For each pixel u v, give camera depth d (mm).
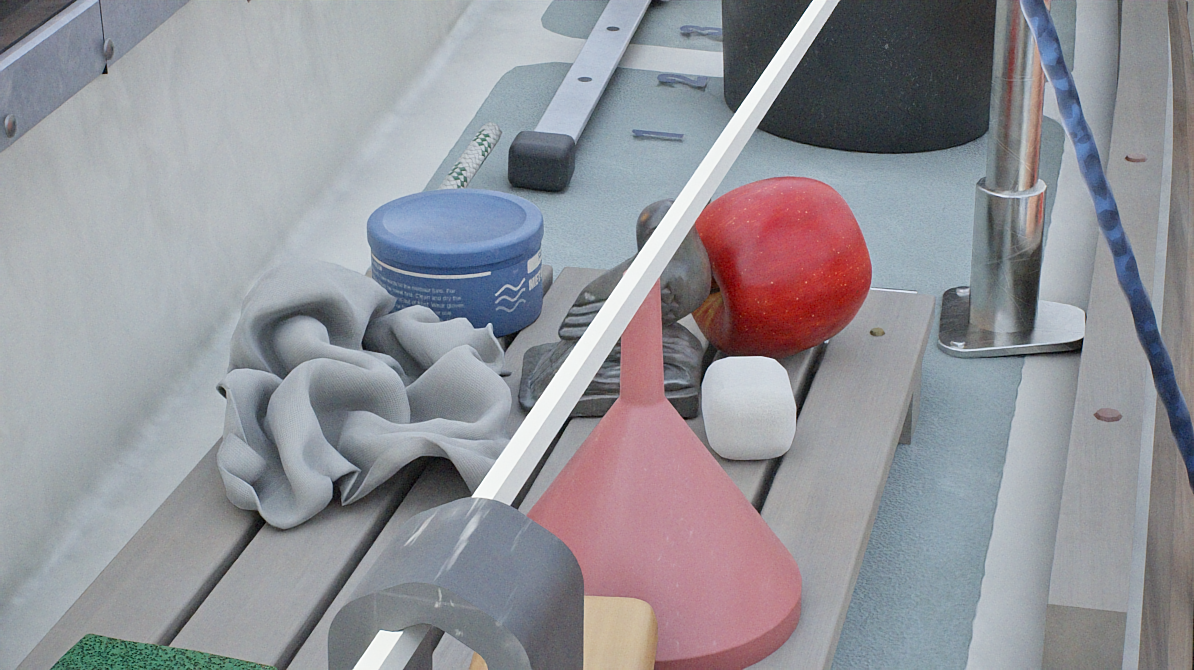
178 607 820
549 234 1215
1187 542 1025
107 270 985
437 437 878
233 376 903
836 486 889
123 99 1014
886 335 1017
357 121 1310
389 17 1380
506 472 339
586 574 770
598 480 775
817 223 959
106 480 961
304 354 930
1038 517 967
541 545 311
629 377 771
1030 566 931
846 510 872
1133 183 1204
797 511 872
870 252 1209
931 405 1055
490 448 892
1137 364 1009
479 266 1006
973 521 962
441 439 878
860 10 1292
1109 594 837
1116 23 1580
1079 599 834
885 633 882
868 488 887
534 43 1496
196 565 847
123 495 956
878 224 1244
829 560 838
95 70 982
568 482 786
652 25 1537
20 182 916
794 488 889
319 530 869
